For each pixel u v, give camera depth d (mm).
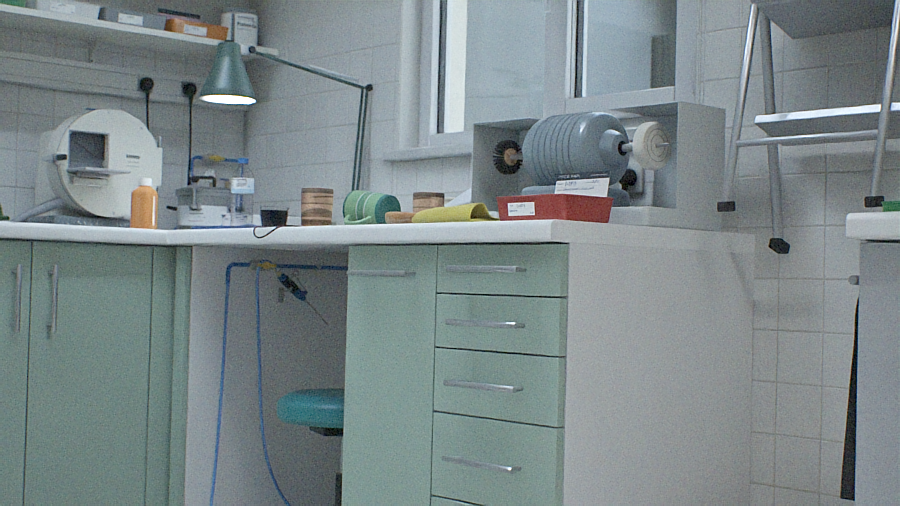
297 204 4089
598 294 2483
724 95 2881
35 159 3860
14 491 3209
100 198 3618
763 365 2781
